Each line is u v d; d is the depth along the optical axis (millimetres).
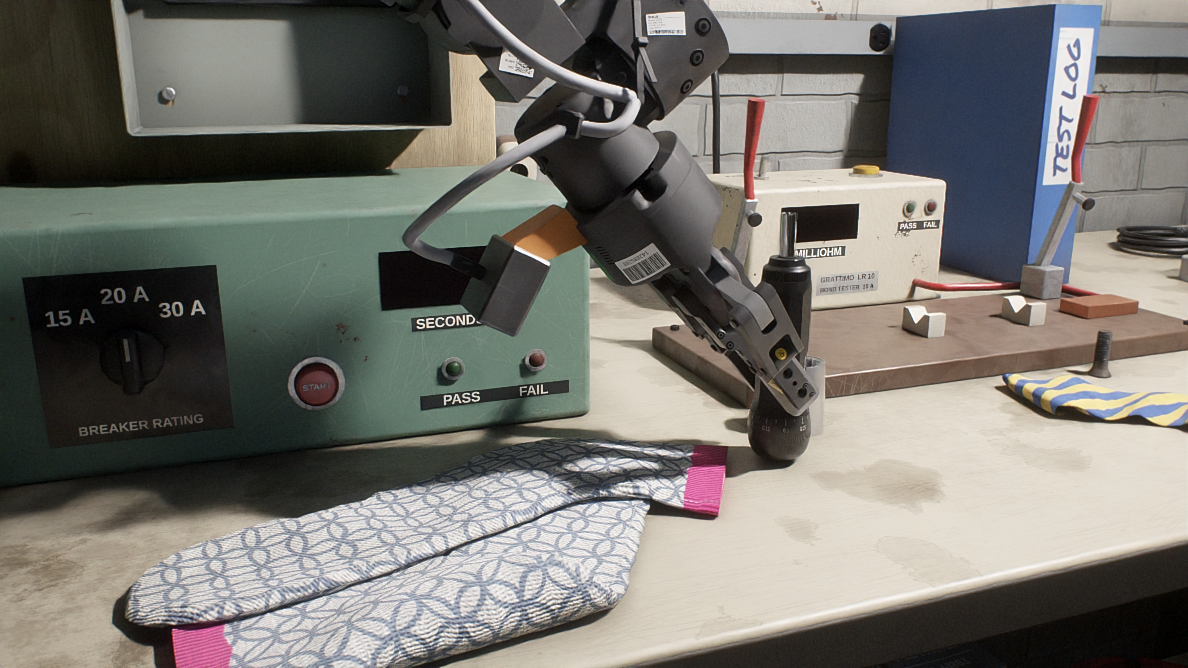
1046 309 874
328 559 444
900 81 1211
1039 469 567
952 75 1121
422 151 822
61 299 529
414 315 599
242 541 463
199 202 604
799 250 903
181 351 557
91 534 491
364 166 809
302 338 579
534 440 616
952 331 801
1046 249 905
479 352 620
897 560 462
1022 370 748
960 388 713
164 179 740
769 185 900
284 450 593
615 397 697
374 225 577
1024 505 520
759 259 891
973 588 444
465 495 506
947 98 1133
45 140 725
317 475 564
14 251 516
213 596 404
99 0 714
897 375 708
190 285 550
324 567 434
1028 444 605
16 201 616
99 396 548
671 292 540
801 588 438
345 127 730
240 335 567
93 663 383
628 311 948
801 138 1247
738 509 518
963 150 1116
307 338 581
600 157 470
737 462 580
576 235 492
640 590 437
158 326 550
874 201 918
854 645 425
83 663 383
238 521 506
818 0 1207
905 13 1254
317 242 569
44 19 705
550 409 647
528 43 446
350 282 581
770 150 1236
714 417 656
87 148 736
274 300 568
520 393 636
